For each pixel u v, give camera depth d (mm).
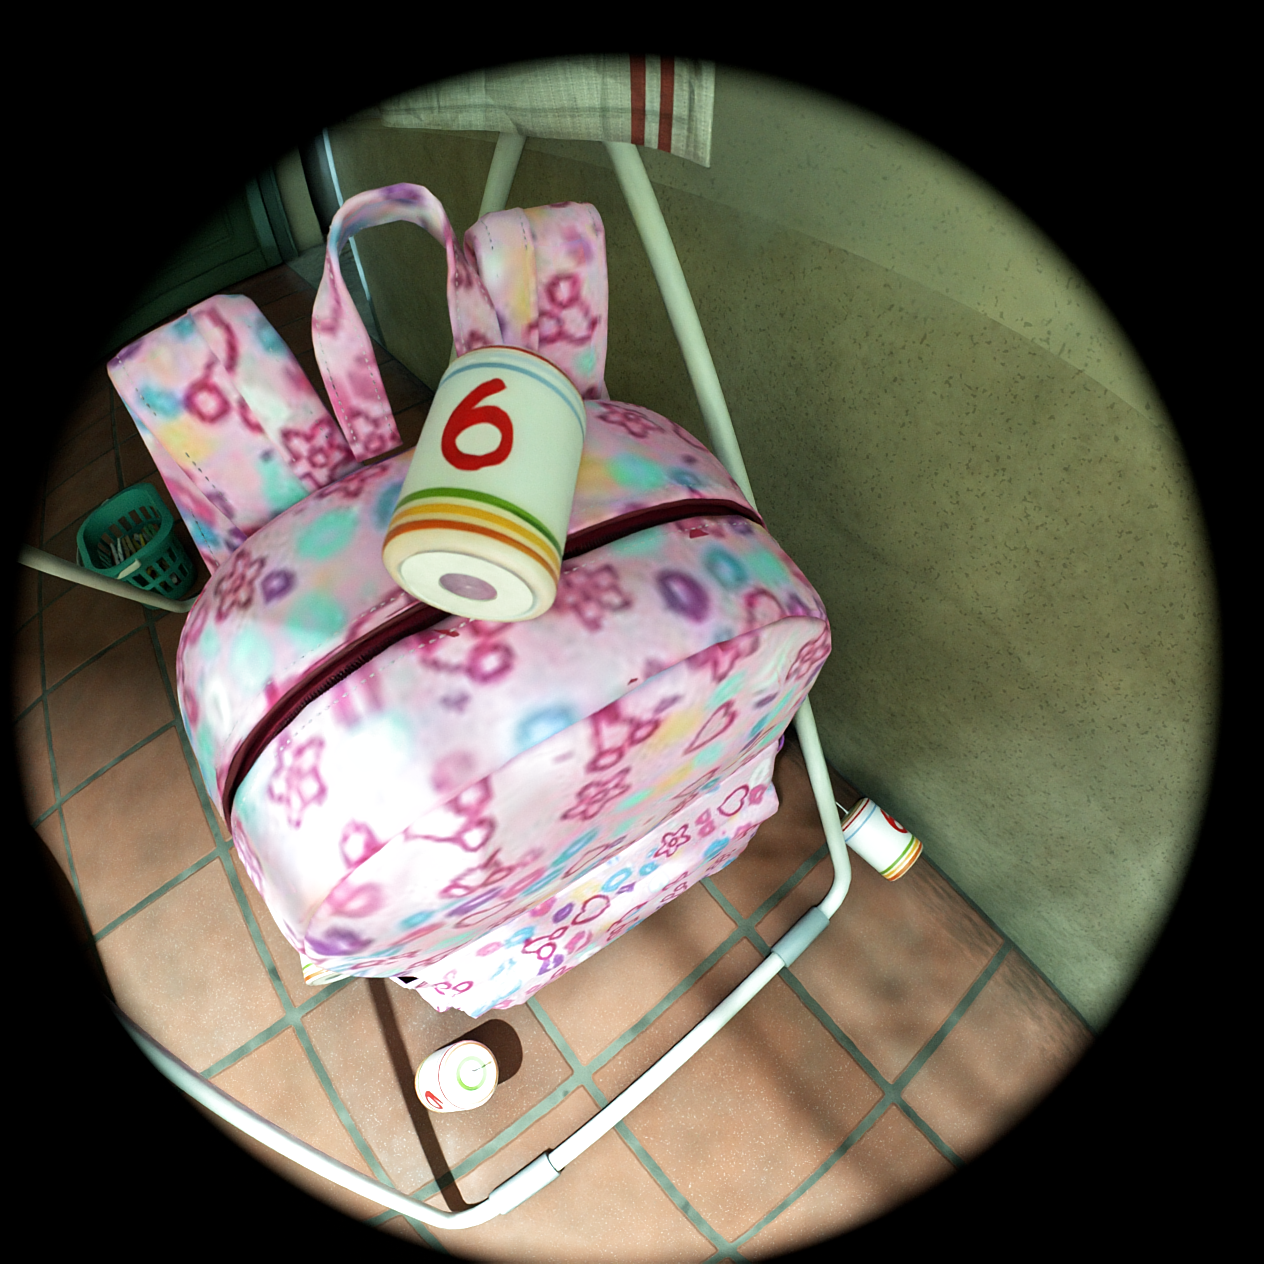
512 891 214
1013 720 365
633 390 515
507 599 156
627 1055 445
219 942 485
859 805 517
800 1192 381
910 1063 433
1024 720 357
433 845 159
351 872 153
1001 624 335
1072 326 210
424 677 163
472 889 183
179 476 211
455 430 140
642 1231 368
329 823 154
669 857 358
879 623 426
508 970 326
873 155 232
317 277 1336
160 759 589
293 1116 406
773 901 514
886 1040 445
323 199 1453
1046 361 231
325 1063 434
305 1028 449
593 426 221
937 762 454
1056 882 401
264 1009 455
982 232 217
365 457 203
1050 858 396
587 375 240
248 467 185
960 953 482
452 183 543
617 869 326
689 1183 389
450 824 154
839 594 445
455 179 534
